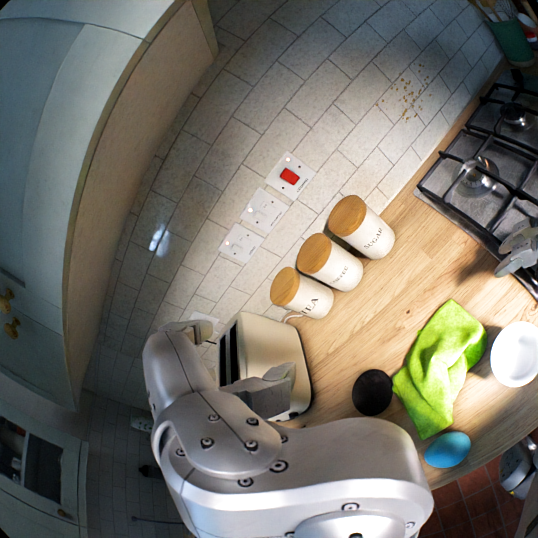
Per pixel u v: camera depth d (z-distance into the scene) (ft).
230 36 0.991
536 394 0.531
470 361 0.924
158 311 2.228
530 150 0.790
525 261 0.617
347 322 1.819
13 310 0.677
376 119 1.480
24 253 0.554
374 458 0.176
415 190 1.693
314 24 0.992
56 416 2.290
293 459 0.213
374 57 1.166
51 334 0.817
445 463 0.655
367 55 1.156
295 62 1.171
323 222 1.962
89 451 2.293
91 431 2.607
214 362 2.902
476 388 0.842
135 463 2.718
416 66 1.197
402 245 1.659
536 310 0.699
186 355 0.437
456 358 0.929
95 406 3.019
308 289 1.898
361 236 1.609
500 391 0.718
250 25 0.958
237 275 2.134
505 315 0.858
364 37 1.060
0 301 0.529
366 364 1.510
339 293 2.025
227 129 1.397
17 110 0.284
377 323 1.586
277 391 0.493
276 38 1.044
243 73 1.176
